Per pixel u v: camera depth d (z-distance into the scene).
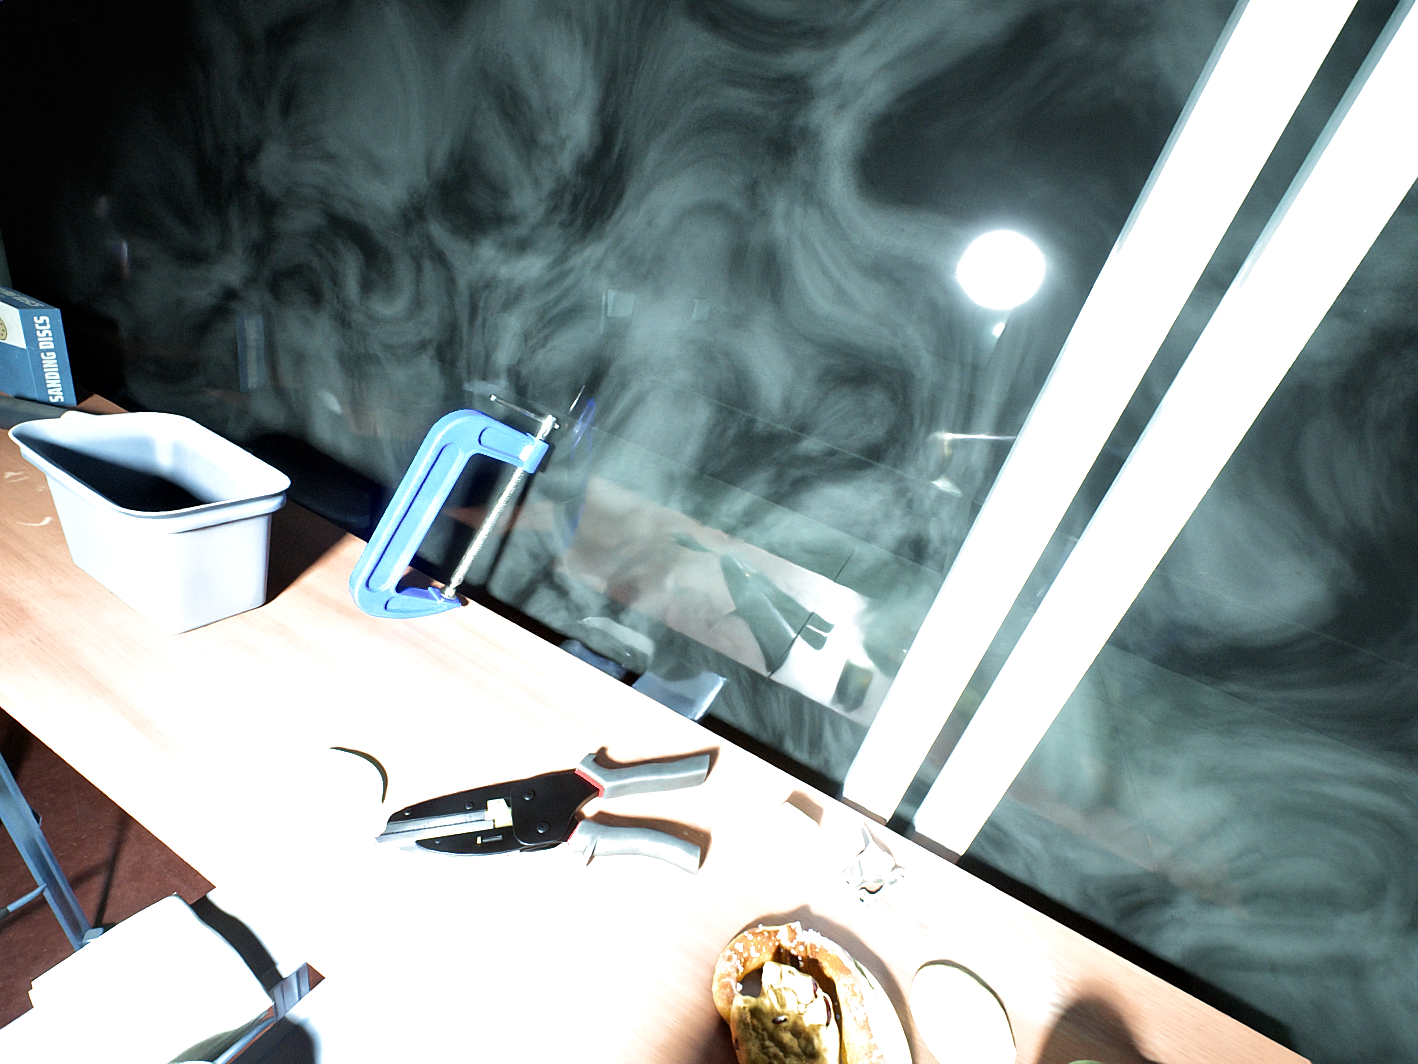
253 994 0.577
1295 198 0.390
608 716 0.621
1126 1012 0.488
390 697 0.567
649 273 5.665
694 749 0.613
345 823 0.452
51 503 0.678
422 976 0.381
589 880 0.464
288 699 0.535
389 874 0.429
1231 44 0.365
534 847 0.468
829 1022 0.387
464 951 0.399
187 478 0.636
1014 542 0.497
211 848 0.413
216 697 0.517
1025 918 0.541
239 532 0.560
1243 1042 0.492
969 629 0.533
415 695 0.577
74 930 1.141
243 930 0.644
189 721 0.491
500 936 0.413
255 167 5.781
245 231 6.053
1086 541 0.501
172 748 0.467
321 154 5.424
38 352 0.818
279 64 5.316
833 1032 0.382
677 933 0.447
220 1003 0.564
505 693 0.610
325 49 5.083
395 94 4.945
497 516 0.681
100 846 1.356
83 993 0.543
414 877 0.432
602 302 4.769
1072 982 0.498
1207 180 0.387
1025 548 0.495
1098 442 0.453
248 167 5.817
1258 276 0.406
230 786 0.454
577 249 4.903
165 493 0.652
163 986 0.562
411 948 0.393
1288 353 0.411
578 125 5.635
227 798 0.445
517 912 0.430
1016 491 0.485
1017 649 0.561
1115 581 0.494
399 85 4.904
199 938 0.601
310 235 5.758
